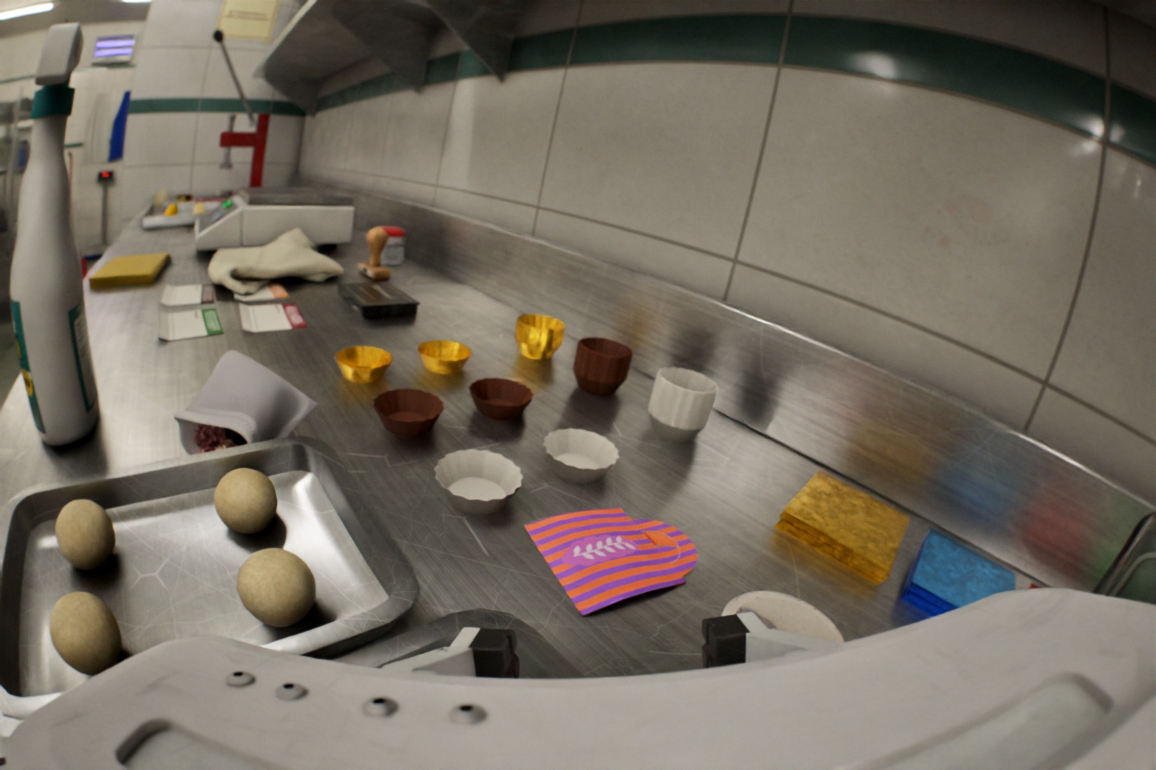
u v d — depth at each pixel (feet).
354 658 0.407
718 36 1.333
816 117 1.184
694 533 0.897
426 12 2.215
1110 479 0.695
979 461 0.948
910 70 0.959
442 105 2.527
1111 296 0.699
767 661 0.247
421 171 2.758
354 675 0.233
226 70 3.925
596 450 1.087
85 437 0.628
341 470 0.720
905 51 0.951
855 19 1.019
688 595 0.734
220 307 1.447
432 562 0.692
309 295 1.764
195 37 3.402
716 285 1.511
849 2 1.013
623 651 0.606
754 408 1.396
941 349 1.055
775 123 1.275
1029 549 0.844
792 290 1.336
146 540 0.498
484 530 0.792
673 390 1.186
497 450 1.040
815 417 1.264
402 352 1.428
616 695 0.225
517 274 2.083
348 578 0.598
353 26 2.162
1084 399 0.780
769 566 0.832
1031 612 0.199
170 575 0.469
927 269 1.053
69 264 0.538
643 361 1.667
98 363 0.876
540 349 1.576
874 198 1.120
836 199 1.197
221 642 0.237
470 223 2.297
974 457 0.957
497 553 0.747
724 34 1.317
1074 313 0.782
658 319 1.599
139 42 8.520
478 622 0.502
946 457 1.011
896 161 1.055
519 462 1.015
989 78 0.811
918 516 1.074
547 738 0.184
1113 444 0.718
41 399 0.508
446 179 2.554
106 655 0.279
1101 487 0.703
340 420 0.998
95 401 0.672
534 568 0.733
